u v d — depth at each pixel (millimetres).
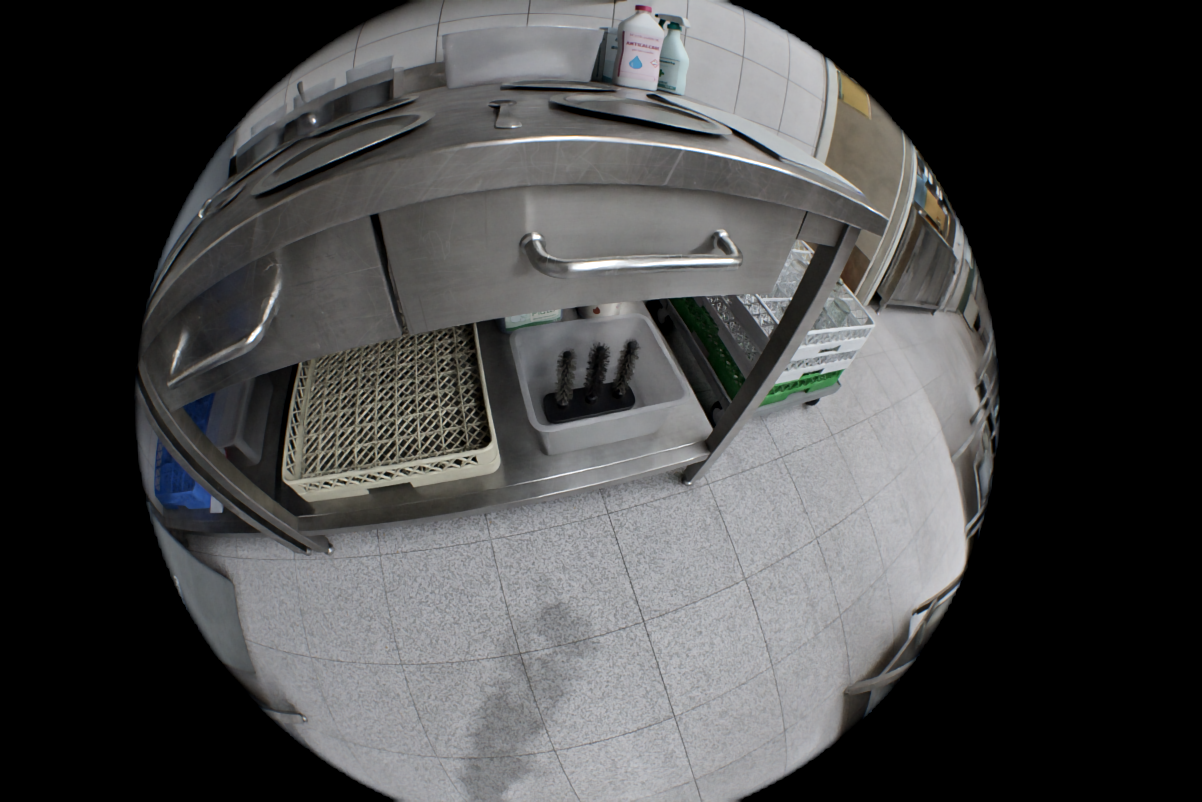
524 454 814
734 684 669
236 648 443
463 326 993
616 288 367
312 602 710
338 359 933
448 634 737
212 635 324
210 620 375
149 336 126
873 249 1436
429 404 869
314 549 744
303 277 245
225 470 415
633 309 1106
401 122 251
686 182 242
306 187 162
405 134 217
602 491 988
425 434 800
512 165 206
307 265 238
